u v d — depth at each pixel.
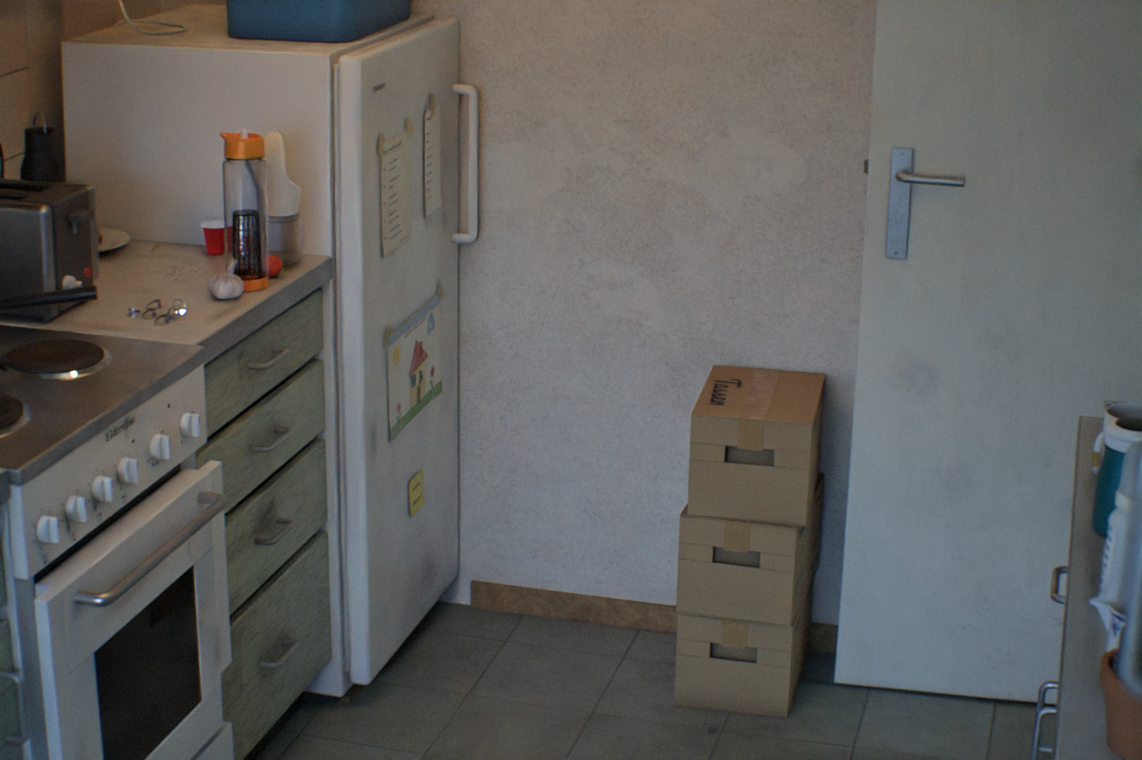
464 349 4.004
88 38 3.480
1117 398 3.537
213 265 3.339
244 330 3.073
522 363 3.980
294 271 3.310
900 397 3.630
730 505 3.594
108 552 2.603
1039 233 3.486
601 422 3.971
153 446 2.750
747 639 3.663
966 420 3.614
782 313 3.809
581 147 3.821
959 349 3.579
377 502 3.599
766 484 3.569
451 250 3.890
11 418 2.537
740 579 3.625
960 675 3.759
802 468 3.546
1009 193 3.478
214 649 2.972
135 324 2.996
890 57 3.458
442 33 3.708
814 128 3.692
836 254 3.749
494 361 3.994
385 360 3.573
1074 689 1.875
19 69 3.438
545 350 3.959
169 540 2.695
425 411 3.825
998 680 3.744
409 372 3.700
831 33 3.633
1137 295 3.476
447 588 4.169
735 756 3.549
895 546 3.714
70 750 2.531
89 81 3.443
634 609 4.055
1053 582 2.394
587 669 3.883
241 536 3.180
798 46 3.656
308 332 3.388
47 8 3.521
